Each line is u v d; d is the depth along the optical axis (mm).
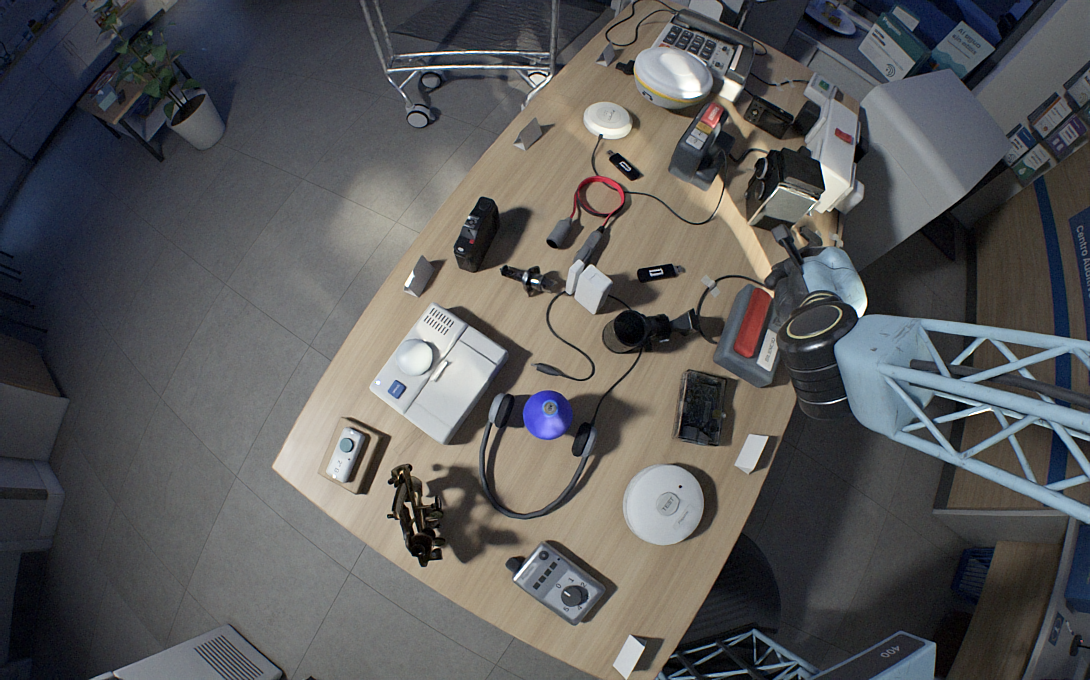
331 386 582
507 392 577
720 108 585
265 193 1645
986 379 160
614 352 575
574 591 489
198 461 1387
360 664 1231
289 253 1567
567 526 538
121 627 1214
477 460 558
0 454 1054
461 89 1745
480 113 1703
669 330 539
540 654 1242
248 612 1263
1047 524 704
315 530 1336
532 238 626
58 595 1221
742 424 562
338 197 1619
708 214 634
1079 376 675
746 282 608
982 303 1341
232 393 1444
